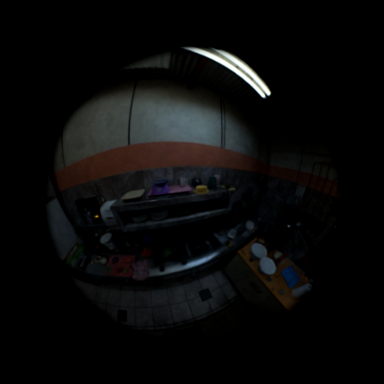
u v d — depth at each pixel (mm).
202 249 1185
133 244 868
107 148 468
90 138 302
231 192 846
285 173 1109
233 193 865
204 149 838
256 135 1047
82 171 361
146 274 531
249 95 413
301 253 591
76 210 408
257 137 1075
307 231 594
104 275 318
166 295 705
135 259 668
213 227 1314
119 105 295
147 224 641
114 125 392
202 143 845
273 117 611
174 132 689
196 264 725
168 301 609
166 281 957
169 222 711
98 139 366
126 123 446
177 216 785
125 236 888
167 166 783
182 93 463
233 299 592
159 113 529
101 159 452
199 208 867
